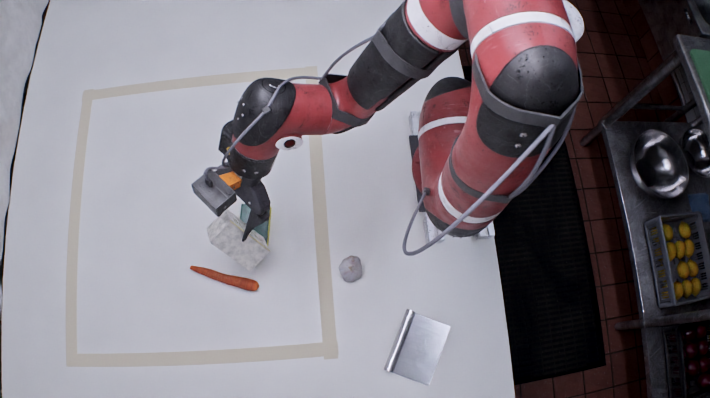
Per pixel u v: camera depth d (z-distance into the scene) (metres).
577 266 2.014
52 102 1.198
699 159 1.953
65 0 1.305
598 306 1.966
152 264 1.092
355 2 1.347
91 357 1.015
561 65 0.369
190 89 1.231
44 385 0.983
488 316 1.108
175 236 1.116
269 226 1.124
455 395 1.050
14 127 1.145
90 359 1.014
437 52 0.563
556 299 1.965
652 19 1.703
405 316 1.079
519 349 1.894
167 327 1.052
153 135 1.187
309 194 1.168
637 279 1.779
